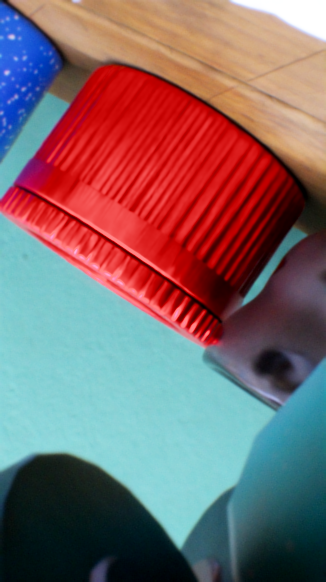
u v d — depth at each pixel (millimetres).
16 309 513
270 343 316
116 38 348
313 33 209
